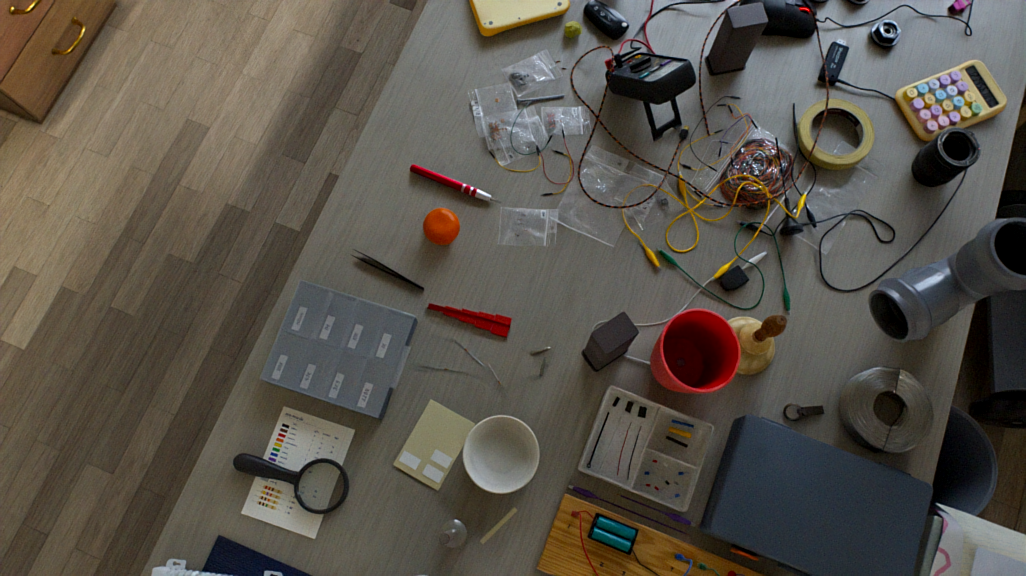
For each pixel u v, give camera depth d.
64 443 1.747
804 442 0.949
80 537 1.689
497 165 1.120
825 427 1.012
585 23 1.186
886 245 1.083
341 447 1.006
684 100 1.148
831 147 1.126
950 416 1.527
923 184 1.106
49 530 1.693
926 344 1.042
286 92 1.998
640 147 1.127
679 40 1.177
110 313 1.833
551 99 1.150
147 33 2.051
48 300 1.843
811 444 0.948
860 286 1.066
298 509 0.984
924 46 1.173
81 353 1.806
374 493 0.991
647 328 1.050
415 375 1.034
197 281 1.854
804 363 1.036
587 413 1.018
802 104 1.146
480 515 0.982
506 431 0.998
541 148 1.127
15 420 1.762
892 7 1.193
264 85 2.004
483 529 0.978
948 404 1.019
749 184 1.094
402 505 0.986
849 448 1.004
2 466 1.733
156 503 1.709
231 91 2.000
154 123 1.975
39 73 1.839
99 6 1.944
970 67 1.144
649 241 1.086
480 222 1.095
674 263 1.069
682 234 1.088
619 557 0.952
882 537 0.917
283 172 1.934
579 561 0.951
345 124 1.971
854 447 1.004
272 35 2.047
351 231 1.092
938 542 1.017
